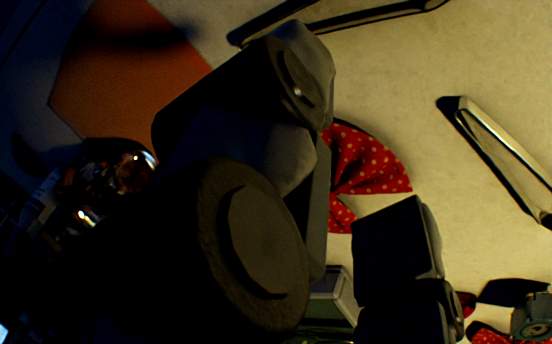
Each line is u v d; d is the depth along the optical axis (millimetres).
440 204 248
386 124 221
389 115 216
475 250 265
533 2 142
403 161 234
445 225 259
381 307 75
